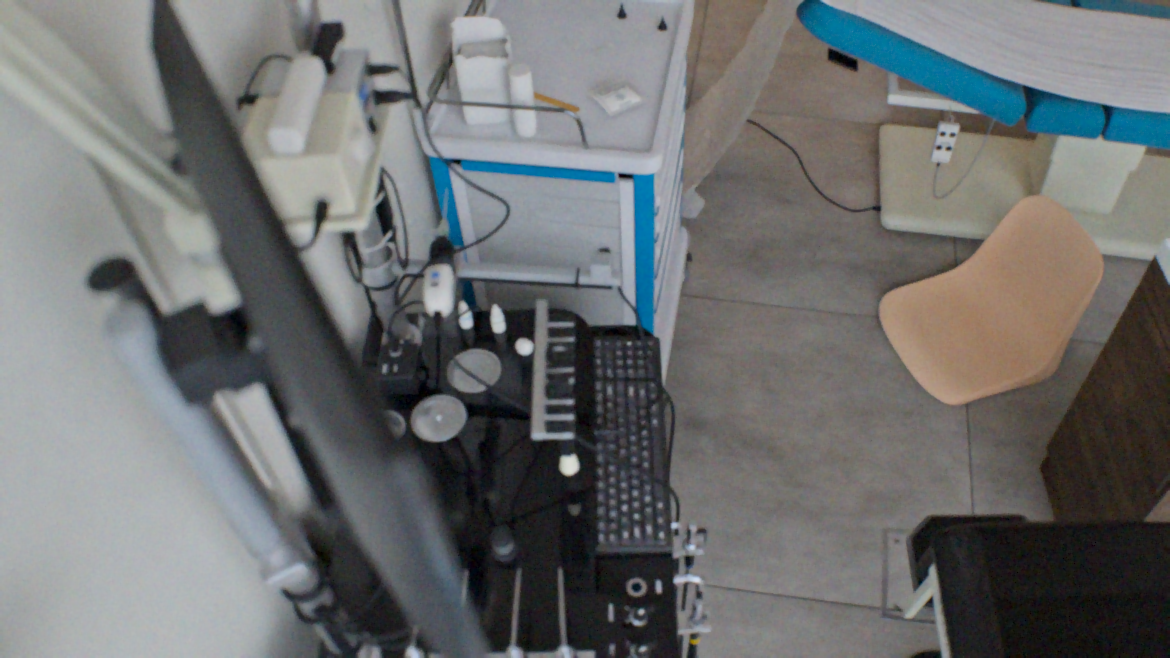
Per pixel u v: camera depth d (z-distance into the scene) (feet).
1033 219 8.710
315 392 1.738
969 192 10.126
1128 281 9.553
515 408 5.461
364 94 3.867
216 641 4.360
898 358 9.056
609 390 5.650
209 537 4.222
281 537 3.210
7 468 2.886
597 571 5.012
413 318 5.919
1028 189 10.130
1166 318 5.989
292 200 3.677
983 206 9.984
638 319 5.414
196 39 3.823
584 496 5.083
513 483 5.151
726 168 10.849
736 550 7.883
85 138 2.587
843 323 9.354
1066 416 7.560
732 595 7.634
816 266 9.845
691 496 8.224
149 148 2.864
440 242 4.902
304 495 5.433
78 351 3.194
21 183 2.813
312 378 1.748
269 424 4.915
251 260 1.961
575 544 4.908
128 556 3.604
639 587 5.007
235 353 2.348
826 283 9.692
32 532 3.030
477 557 4.882
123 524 3.555
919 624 7.391
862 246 10.000
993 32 8.651
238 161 2.063
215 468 2.764
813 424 8.630
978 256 9.350
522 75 6.022
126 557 3.591
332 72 3.837
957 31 8.447
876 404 8.736
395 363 5.493
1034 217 8.698
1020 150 10.540
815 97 11.623
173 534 3.920
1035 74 8.343
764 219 10.307
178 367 2.309
